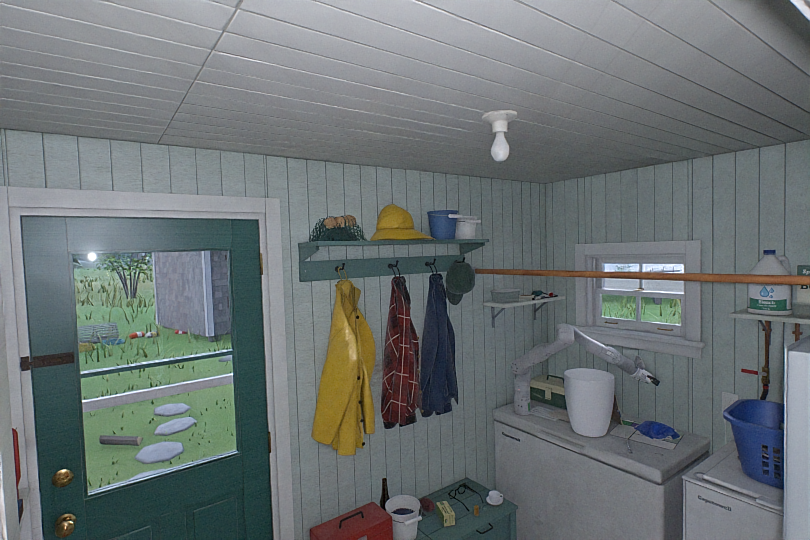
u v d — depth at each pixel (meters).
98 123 1.411
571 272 2.131
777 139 1.950
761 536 1.598
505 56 1.010
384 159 2.111
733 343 2.219
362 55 0.984
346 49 0.952
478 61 1.034
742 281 1.576
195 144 1.717
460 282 2.471
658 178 2.468
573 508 2.303
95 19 0.800
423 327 2.465
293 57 0.983
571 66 1.078
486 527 2.258
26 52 0.919
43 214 1.492
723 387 2.265
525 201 2.958
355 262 2.181
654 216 2.498
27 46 0.893
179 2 0.755
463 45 0.949
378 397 2.299
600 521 2.181
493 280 2.792
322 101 1.275
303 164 2.034
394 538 2.108
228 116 1.385
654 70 1.121
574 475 2.288
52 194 1.495
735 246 2.193
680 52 1.019
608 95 1.298
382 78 1.118
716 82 1.220
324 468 2.124
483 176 2.700
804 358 0.651
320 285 2.094
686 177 2.353
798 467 0.663
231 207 1.837
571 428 2.414
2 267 1.424
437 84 1.171
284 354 1.983
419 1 0.778
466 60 1.027
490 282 2.775
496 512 2.315
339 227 1.948
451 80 1.146
